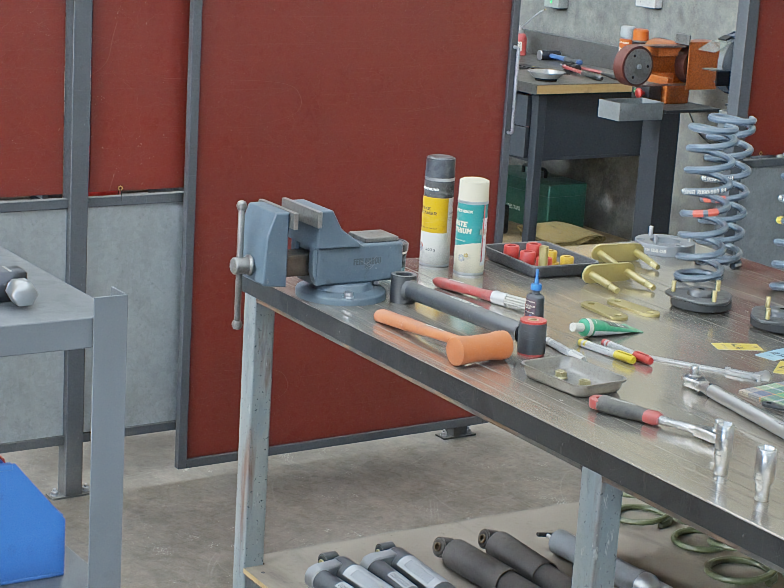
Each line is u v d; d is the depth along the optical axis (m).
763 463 2.549
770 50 5.879
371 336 3.324
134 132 4.677
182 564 4.405
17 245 4.569
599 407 2.930
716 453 2.662
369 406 5.245
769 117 5.948
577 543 2.841
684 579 3.962
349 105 4.963
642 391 3.074
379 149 5.053
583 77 7.201
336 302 3.523
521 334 3.243
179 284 4.857
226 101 4.747
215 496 4.878
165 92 4.700
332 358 5.131
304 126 4.898
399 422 5.320
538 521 4.257
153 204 4.757
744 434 2.872
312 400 5.127
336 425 5.194
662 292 3.806
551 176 7.729
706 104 7.112
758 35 5.833
